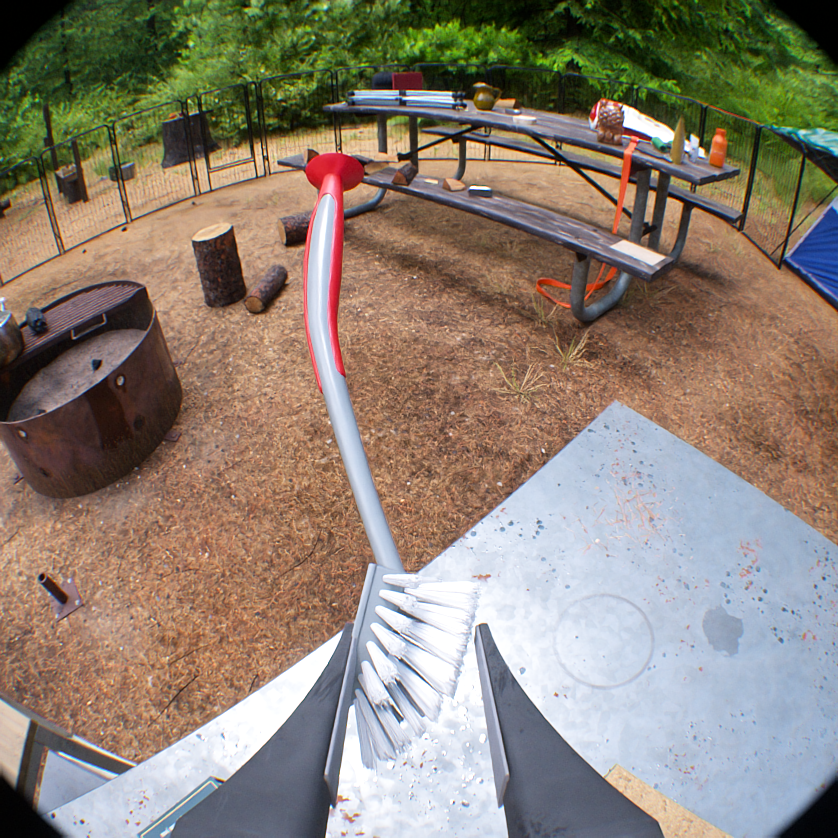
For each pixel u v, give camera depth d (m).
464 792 0.259
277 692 0.314
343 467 1.497
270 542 1.298
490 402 1.699
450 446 1.553
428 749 0.284
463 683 0.322
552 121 2.135
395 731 0.142
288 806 0.082
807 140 2.059
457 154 4.387
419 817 0.245
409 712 0.155
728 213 2.164
